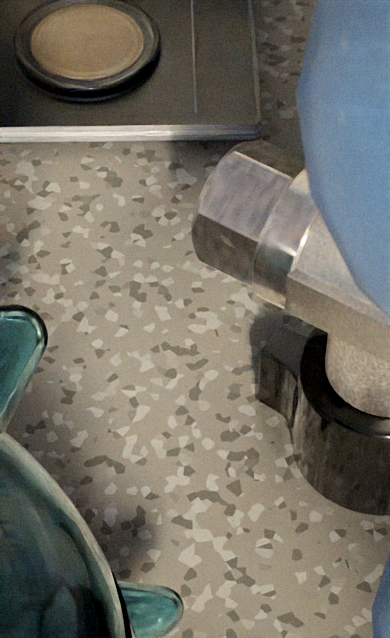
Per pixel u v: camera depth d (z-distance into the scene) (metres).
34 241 0.368
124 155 0.386
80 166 0.383
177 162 0.384
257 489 0.328
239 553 0.318
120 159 0.385
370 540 0.321
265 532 0.321
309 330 0.353
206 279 0.362
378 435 0.305
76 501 0.325
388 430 0.305
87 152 0.386
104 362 0.347
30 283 0.361
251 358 0.348
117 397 0.341
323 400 0.312
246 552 0.318
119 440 0.335
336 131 0.055
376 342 0.289
